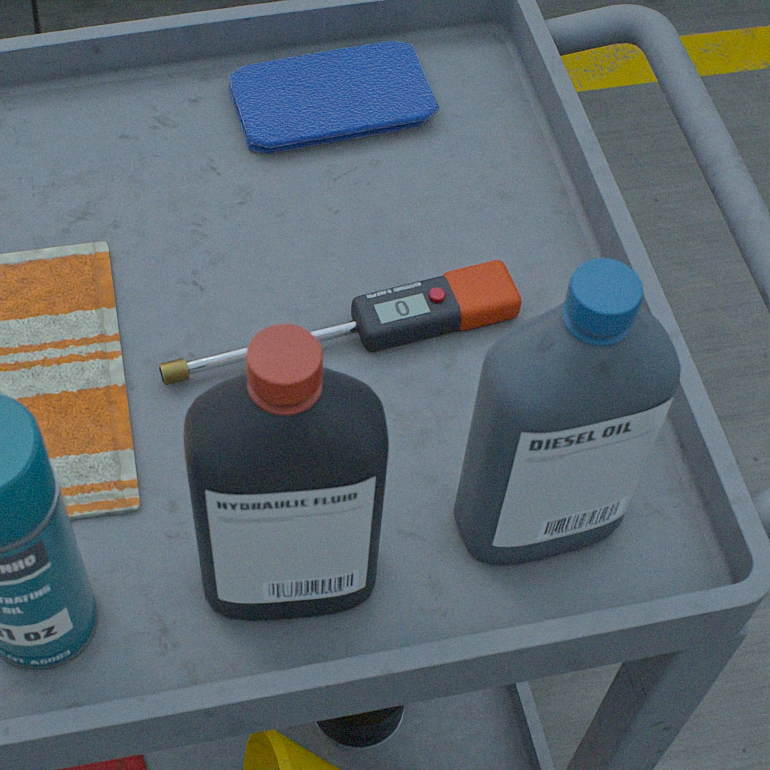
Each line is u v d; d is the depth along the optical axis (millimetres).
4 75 1016
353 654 792
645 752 1000
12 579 684
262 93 1008
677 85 969
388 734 1429
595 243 953
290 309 922
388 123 994
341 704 770
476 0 1047
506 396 683
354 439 656
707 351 1900
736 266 1981
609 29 1015
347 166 991
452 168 991
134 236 955
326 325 916
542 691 1635
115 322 910
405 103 1004
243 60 1047
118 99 1025
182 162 992
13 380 885
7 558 664
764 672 1650
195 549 827
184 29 1014
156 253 947
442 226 962
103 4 2262
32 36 1004
